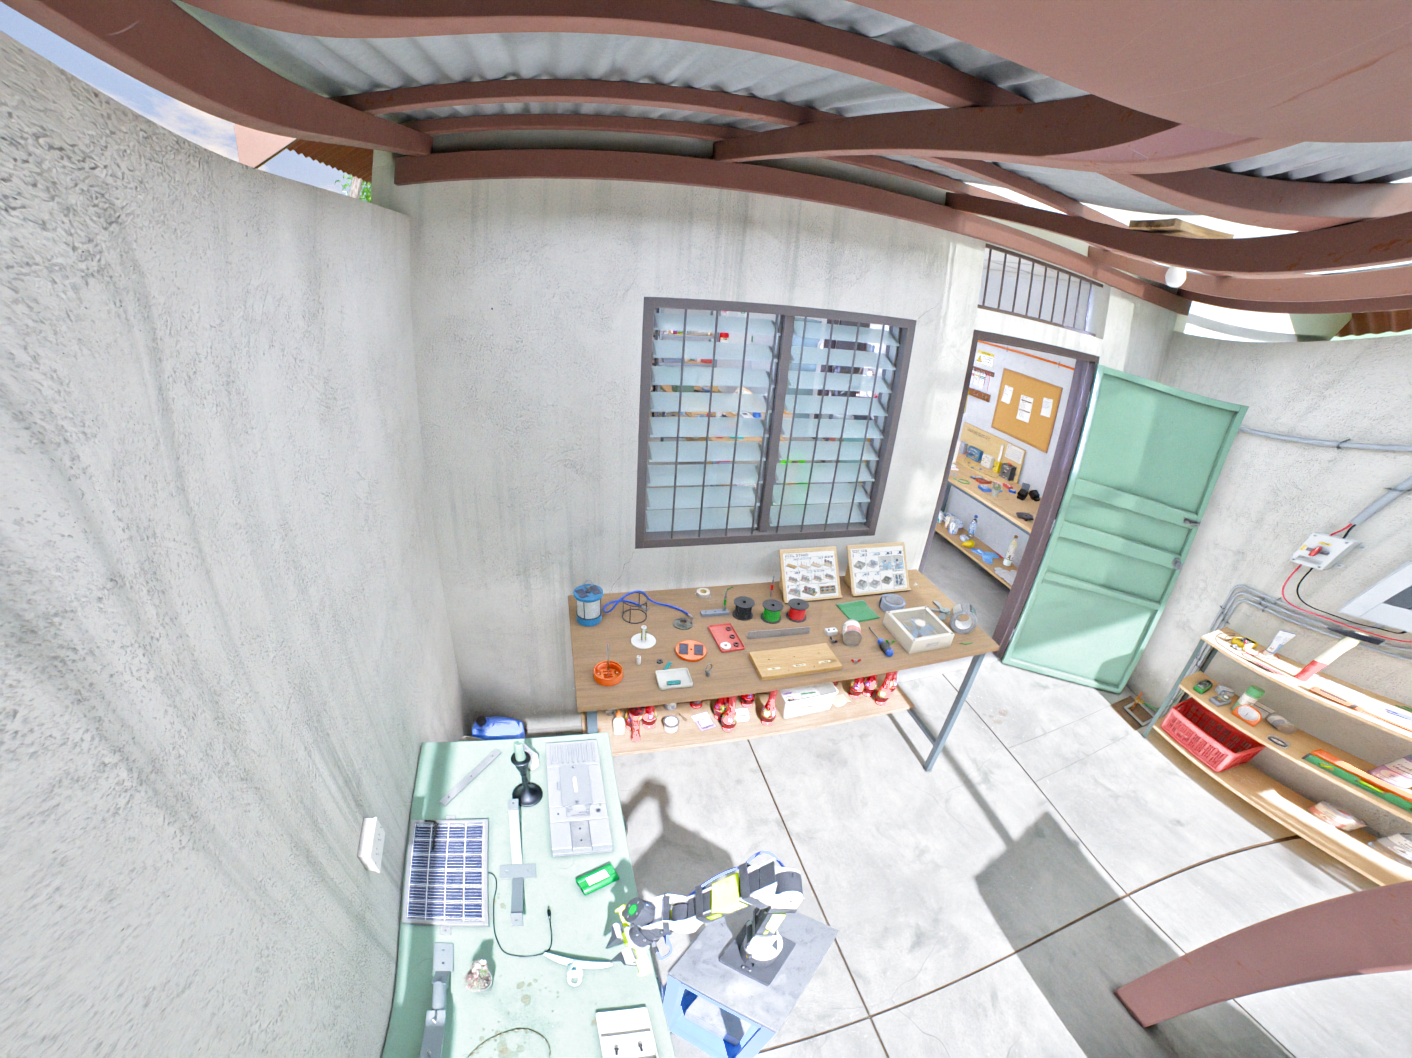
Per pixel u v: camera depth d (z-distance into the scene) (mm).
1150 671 2790
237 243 604
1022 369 3993
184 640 511
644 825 2215
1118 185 905
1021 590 3155
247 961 504
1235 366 2177
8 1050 342
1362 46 64
